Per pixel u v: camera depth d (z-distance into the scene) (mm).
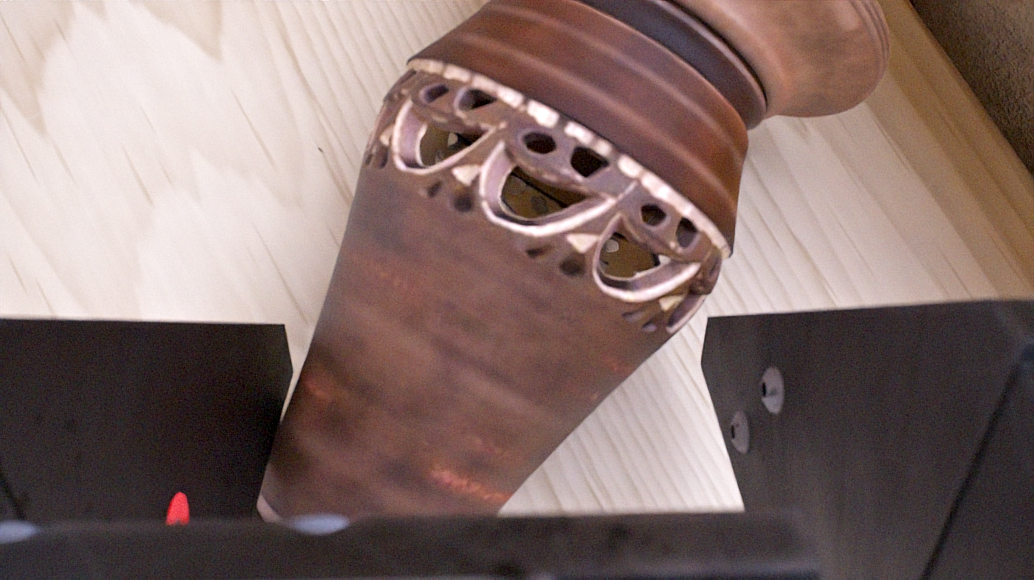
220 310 181
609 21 127
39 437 71
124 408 87
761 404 122
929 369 74
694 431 177
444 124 126
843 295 181
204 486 109
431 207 124
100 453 81
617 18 128
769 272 182
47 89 189
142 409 91
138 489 90
